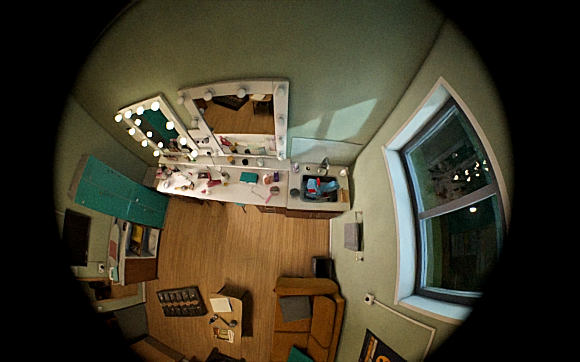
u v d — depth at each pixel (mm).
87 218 700
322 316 1068
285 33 496
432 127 584
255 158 1608
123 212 1199
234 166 1570
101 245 873
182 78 698
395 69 544
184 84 745
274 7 370
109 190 984
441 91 395
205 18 379
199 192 1591
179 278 1722
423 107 534
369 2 267
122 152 1412
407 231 691
